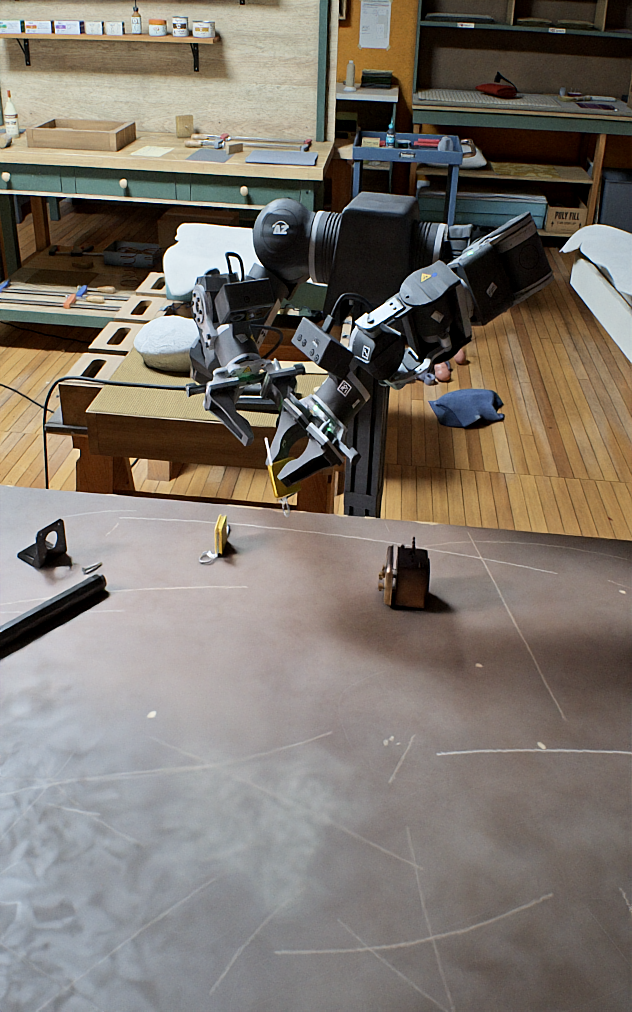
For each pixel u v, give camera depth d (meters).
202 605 1.129
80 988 0.707
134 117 4.262
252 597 1.146
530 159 6.367
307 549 1.244
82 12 4.079
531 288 1.101
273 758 0.916
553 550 1.261
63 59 4.180
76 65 4.186
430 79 6.201
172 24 4.061
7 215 4.473
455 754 0.928
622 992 0.714
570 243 3.343
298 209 1.345
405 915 0.770
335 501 3.178
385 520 1.316
